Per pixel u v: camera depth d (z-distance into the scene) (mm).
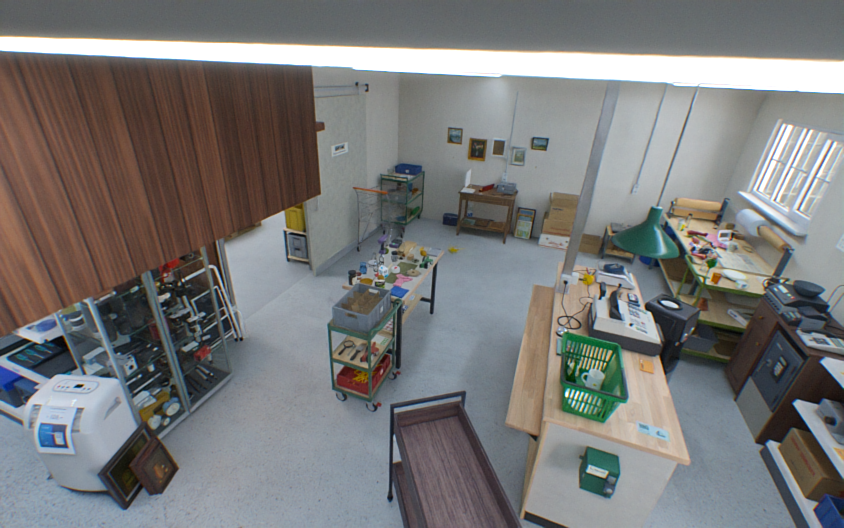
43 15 302
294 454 2725
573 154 5921
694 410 3261
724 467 2784
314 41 234
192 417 2970
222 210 1451
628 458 1924
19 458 2607
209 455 2689
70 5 288
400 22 211
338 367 3538
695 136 5283
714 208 4970
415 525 2074
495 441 2896
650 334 2427
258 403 3121
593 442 1961
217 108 1343
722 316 3665
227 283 3704
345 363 2923
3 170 856
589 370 2261
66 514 2303
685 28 170
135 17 272
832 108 3558
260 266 5239
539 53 196
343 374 3175
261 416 3007
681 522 2420
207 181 1363
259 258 5454
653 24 174
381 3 210
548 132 5921
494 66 228
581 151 5864
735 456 2871
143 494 2429
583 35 185
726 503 2544
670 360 3118
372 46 224
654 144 5491
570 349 2268
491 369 3605
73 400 2179
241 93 1428
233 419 2970
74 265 1023
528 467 2468
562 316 2815
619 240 1963
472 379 3475
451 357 3732
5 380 2783
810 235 3498
